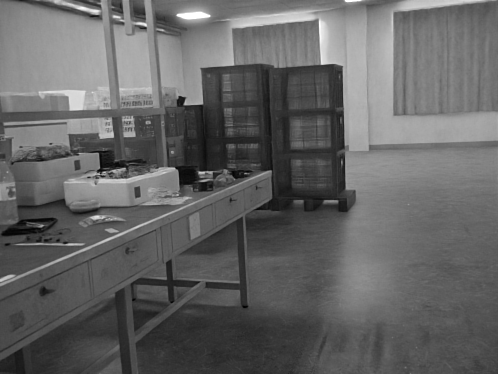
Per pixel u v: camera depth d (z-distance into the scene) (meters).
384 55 12.451
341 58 12.748
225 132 6.530
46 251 1.422
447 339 2.560
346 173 8.787
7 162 1.992
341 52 12.727
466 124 12.155
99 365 2.171
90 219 1.787
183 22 13.428
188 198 2.154
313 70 5.603
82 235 1.590
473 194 6.298
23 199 2.191
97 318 3.059
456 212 5.364
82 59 10.090
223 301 3.217
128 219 1.795
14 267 1.285
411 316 2.850
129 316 1.917
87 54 10.232
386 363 2.355
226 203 2.348
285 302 3.146
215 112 6.010
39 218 1.812
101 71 10.644
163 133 3.098
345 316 2.894
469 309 2.906
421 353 2.432
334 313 2.943
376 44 12.467
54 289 1.307
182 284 3.191
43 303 1.271
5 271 1.255
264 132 5.888
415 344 2.523
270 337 2.680
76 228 1.694
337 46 12.733
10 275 1.217
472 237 4.382
